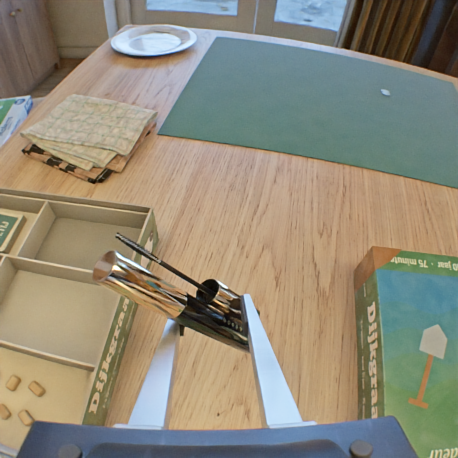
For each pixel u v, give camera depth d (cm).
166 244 42.8
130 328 35.9
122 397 31.9
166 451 6.5
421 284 34.3
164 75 66.5
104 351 28.6
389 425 8.8
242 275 41.0
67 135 49.6
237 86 64.7
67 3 181.6
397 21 151.8
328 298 39.9
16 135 53.9
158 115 58.1
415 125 62.1
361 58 78.6
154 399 12.5
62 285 35.9
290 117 59.6
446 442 24.8
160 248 42.4
